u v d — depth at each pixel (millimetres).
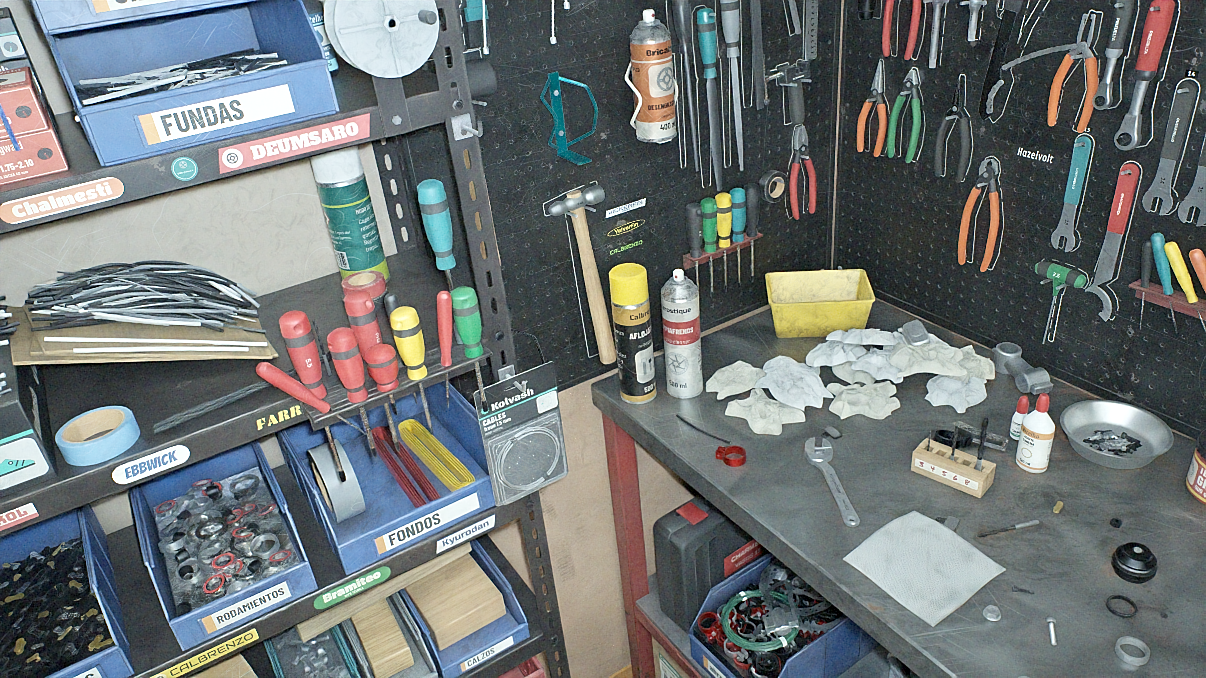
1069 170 1326
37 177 787
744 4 1472
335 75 1051
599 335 1524
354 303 943
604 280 1537
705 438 1430
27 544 1166
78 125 952
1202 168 1157
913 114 1518
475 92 1218
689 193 1566
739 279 1691
